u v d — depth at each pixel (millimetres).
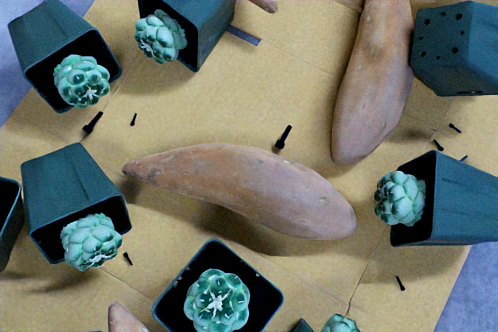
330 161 436
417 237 377
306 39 466
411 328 399
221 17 435
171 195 429
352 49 463
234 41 466
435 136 441
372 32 417
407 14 421
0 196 366
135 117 445
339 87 454
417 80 454
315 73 457
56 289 400
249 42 469
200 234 420
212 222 422
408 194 369
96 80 402
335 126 414
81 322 391
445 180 364
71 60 401
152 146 440
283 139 435
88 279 406
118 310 332
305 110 448
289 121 446
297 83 455
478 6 368
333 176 432
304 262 414
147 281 408
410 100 450
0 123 449
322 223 383
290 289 408
